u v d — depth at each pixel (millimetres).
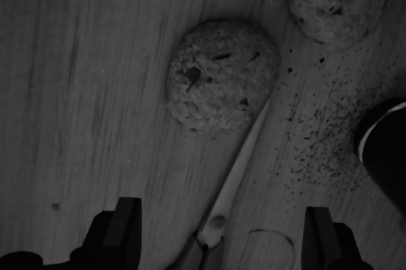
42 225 435
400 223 547
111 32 378
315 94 450
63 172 418
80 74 386
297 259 534
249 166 465
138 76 399
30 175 412
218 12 393
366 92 463
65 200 430
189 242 479
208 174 457
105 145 418
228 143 448
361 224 536
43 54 372
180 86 389
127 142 422
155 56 396
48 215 432
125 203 217
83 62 383
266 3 400
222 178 463
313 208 219
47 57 374
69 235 447
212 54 380
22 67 372
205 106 393
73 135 407
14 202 418
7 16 353
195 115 397
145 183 444
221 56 381
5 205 417
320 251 192
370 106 471
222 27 382
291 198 495
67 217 438
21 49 366
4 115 384
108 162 425
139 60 394
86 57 382
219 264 491
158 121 421
